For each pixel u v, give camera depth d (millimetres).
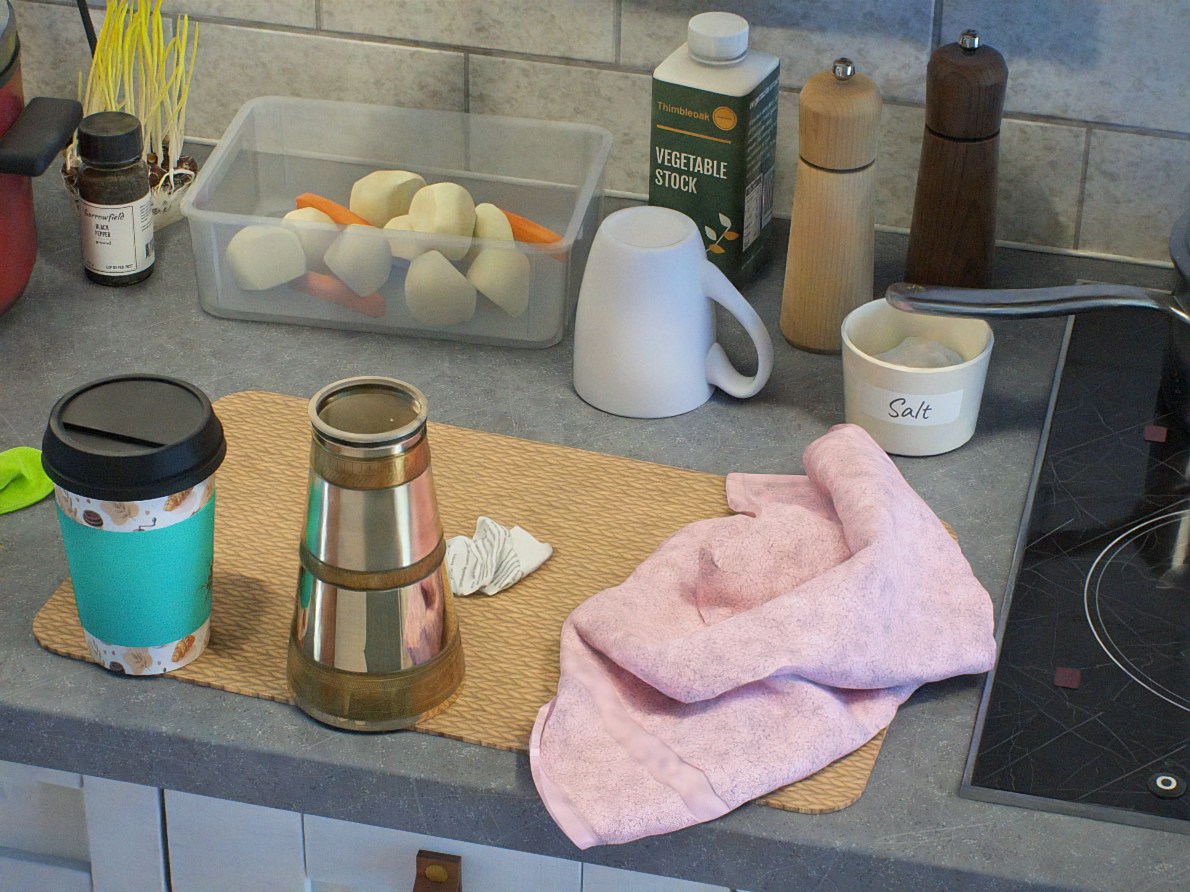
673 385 1677
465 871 1486
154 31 1820
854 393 1652
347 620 1406
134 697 1456
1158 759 1417
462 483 1620
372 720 1427
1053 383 1716
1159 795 1393
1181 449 1657
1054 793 1394
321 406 1393
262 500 1602
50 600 1519
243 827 1507
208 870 1529
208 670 1470
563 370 1731
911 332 1696
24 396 1697
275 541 1569
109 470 1390
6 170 1676
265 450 1645
